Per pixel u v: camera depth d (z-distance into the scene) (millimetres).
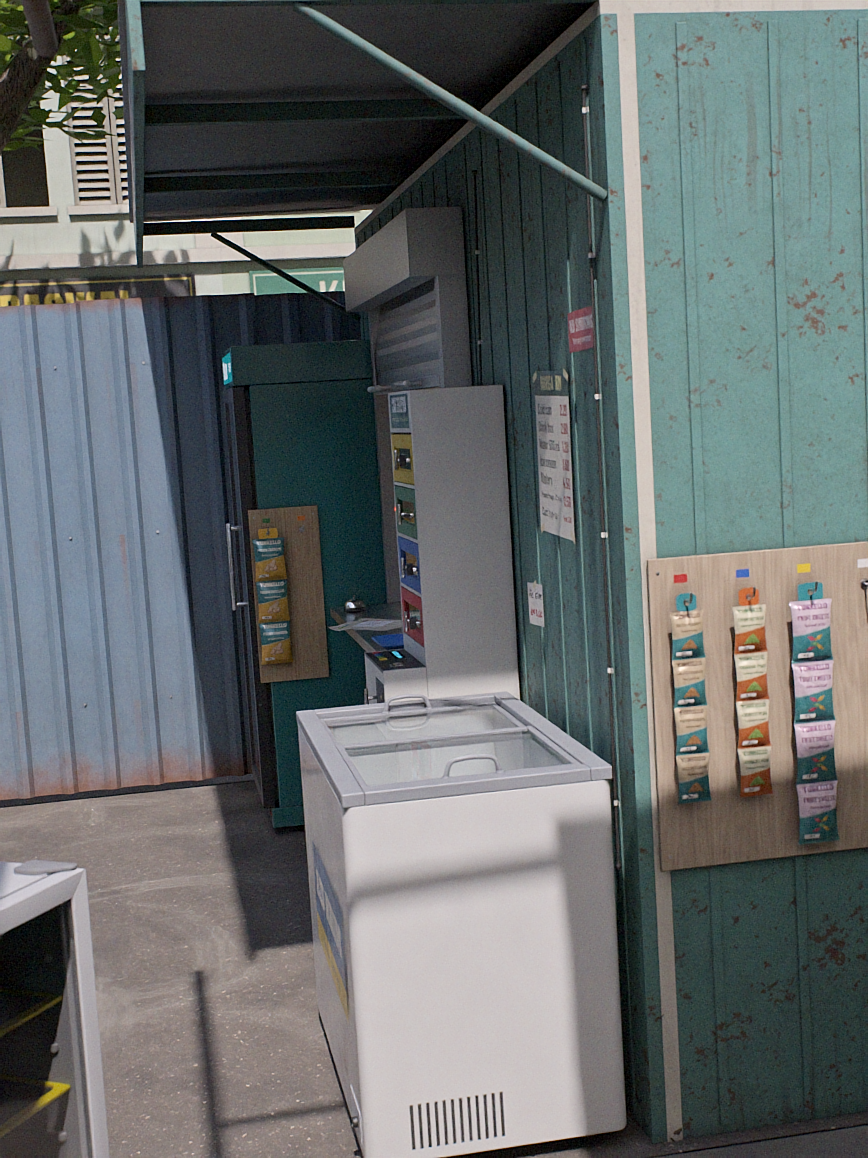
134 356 6618
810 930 3351
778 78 3136
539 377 3718
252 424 5786
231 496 6409
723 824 3267
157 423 6666
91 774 6767
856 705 3298
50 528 6602
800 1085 3385
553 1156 3302
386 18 3402
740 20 3114
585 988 3264
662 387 3161
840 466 3255
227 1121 3561
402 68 3001
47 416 6576
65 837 6130
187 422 6690
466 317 4446
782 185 3162
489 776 3196
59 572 6651
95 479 6639
